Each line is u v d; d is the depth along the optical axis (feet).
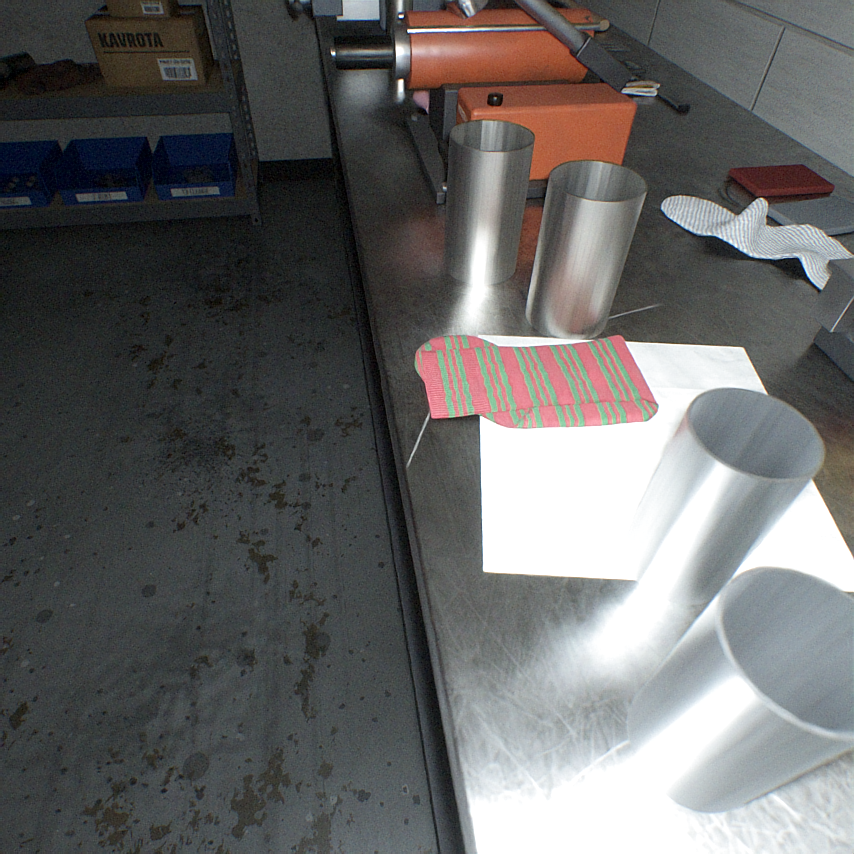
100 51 6.637
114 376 5.906
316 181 9.142
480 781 0.924
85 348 6.201
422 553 1.208
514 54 2.343
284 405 5.668
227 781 3.461
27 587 4.292
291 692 3.819
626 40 4.104
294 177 9.115
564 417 1.458
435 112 2.587
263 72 8.021
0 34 7.237
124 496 4.878
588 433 1.450
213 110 6.987
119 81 6.871
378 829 3.312
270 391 5.801
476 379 1.559
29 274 7.157
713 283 1.945
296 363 6.105
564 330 1.691
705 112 3.106
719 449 1.098
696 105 3.181
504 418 1.468
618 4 4.447
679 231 2.190
